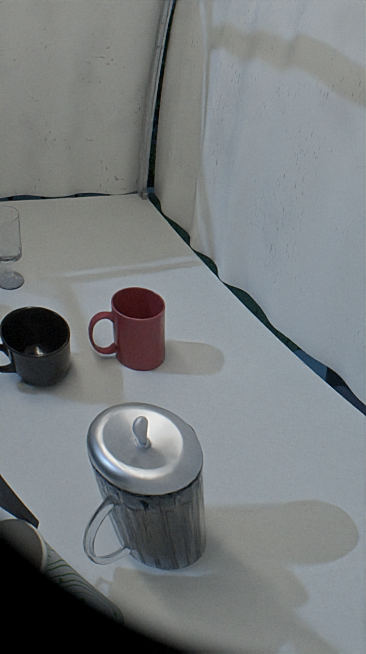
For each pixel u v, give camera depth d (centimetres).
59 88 92.7
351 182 66.7
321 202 71.5
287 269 76.2
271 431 55.4
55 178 97.9
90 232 90.1
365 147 64.6
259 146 81.4
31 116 90.7
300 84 71.8
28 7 81.8
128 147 110.3
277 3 77.1
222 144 91.2
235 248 86.3
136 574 27.5
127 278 79.5
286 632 26.0
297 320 75.6
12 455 34.2
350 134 67.4
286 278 76.5
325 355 72.1
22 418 40.4
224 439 51.6
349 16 66.1
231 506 41.4
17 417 40.1
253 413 57.9
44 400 45.2
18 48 83.1
